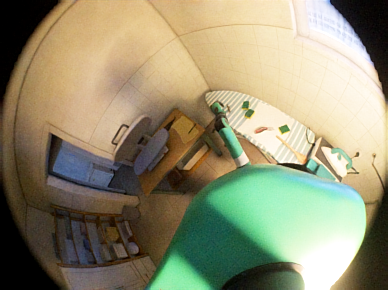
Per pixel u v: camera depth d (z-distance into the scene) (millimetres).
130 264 1053
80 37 298
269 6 155
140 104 1142
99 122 931
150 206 2025
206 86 1536
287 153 594
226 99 1003
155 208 1951
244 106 858
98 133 981
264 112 775
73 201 1029
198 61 1120
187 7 418
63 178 1156
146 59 875
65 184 923
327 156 348
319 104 387
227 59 790
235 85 1064
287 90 573
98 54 545
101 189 1960
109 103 911
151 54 868
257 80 755
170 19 625
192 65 1204
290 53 327
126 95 981
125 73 841
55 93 414
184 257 61
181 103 1474
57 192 752
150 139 1235
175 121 1343
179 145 1170
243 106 863
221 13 371
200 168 1841
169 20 645
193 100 1561
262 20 268
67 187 931
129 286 581
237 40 527
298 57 303
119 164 3078
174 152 1168
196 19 522
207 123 2050
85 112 770
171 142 1242
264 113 773
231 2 252
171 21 652
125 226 1891
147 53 837
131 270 942
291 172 57
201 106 1720
